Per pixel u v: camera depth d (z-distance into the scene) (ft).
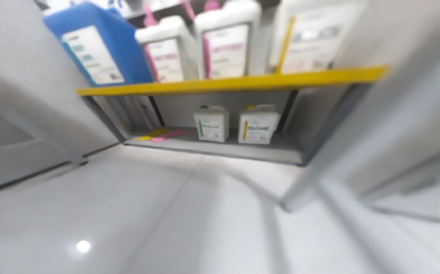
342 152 0.446
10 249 0.724
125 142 2.175
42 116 1.419
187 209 0.947
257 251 0.678
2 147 1.097
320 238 0.730
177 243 0.727
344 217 0.407
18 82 1.245
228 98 2.348
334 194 0.475
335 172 0.505
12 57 1.198
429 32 0.262
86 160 1.672
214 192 1.106
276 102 2.162
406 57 0.296
